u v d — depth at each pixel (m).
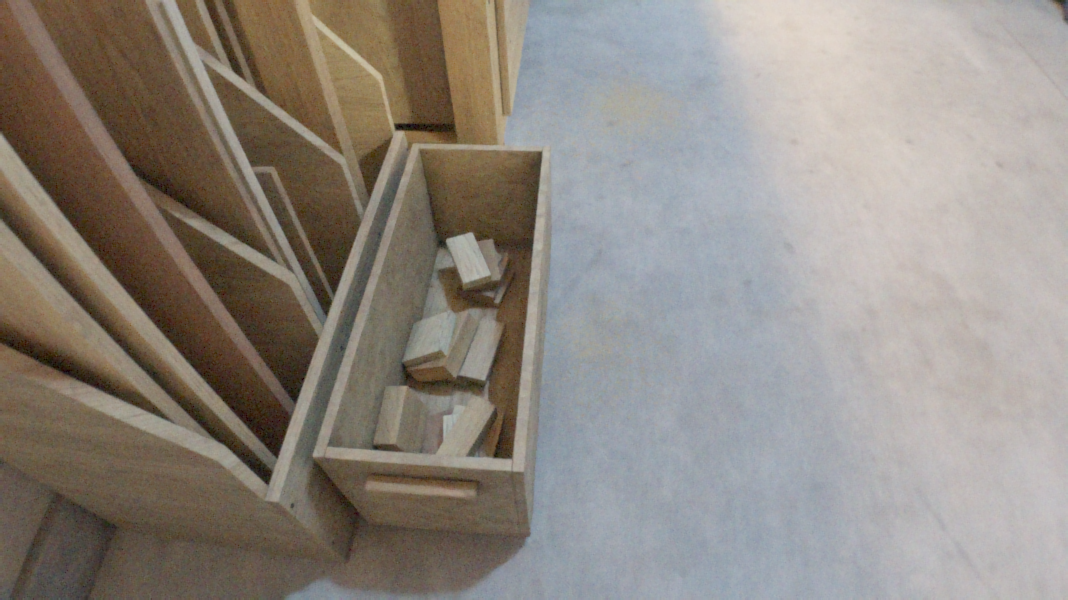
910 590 0.831
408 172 1.035
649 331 1.160
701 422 1.032
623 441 1.015
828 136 1.539
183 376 0.590
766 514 0.923
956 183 1.410
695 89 1.695
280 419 0.806
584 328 1.169
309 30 0.788
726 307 1.190
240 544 0.881
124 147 0.607
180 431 0.556
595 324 1.175
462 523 0.868
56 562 0.796
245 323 0.801
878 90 1.679
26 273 0.410
